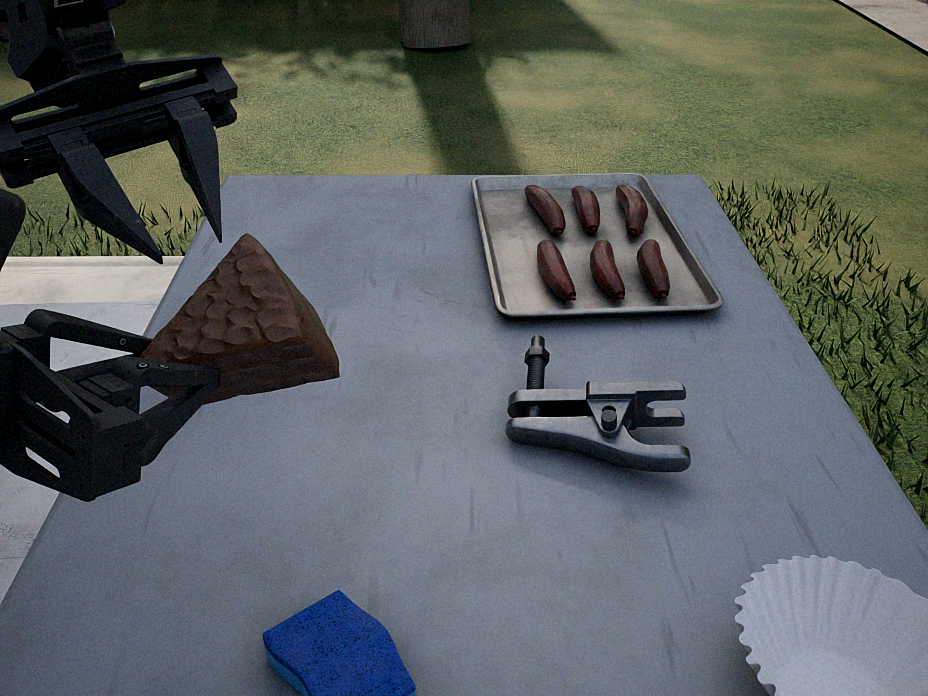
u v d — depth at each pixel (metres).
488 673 0.584
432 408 0.825
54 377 0.362
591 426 0.754
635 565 0.665
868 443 0.791
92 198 0.482
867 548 0.682
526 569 0.660
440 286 1.020
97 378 0.394
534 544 0.682
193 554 0.669
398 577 0.652
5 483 0.838
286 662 0.560
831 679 0.582
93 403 0.373
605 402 0.762
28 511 0.807
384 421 0.808
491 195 1.237
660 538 0.688
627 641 0.607
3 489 0.831
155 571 0.655
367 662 0.560
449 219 1.173
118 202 0.483
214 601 0.632
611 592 0.643
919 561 0.671
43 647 0.597
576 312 0.943
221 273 0.477
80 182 0.476
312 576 0.652
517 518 0.705
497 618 0.622
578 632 0.612
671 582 0.651
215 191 0.509
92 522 0.696
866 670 0.587
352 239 1.120
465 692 0.572
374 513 0.708
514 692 0.572
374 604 0.631
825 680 0.582
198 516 0.703
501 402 0.834
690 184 1.281
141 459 0.412
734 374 0.877
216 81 0.538
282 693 0.570
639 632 0.613
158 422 0.423
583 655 0.597
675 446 0.725
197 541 0.680
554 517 0.707
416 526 0.697
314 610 0.594
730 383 0.864
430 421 0.809
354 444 0.780
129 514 0.704
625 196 1.177
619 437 0.741
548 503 0.720
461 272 1.049
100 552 0.670
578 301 0.992
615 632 0.613
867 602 0.587
